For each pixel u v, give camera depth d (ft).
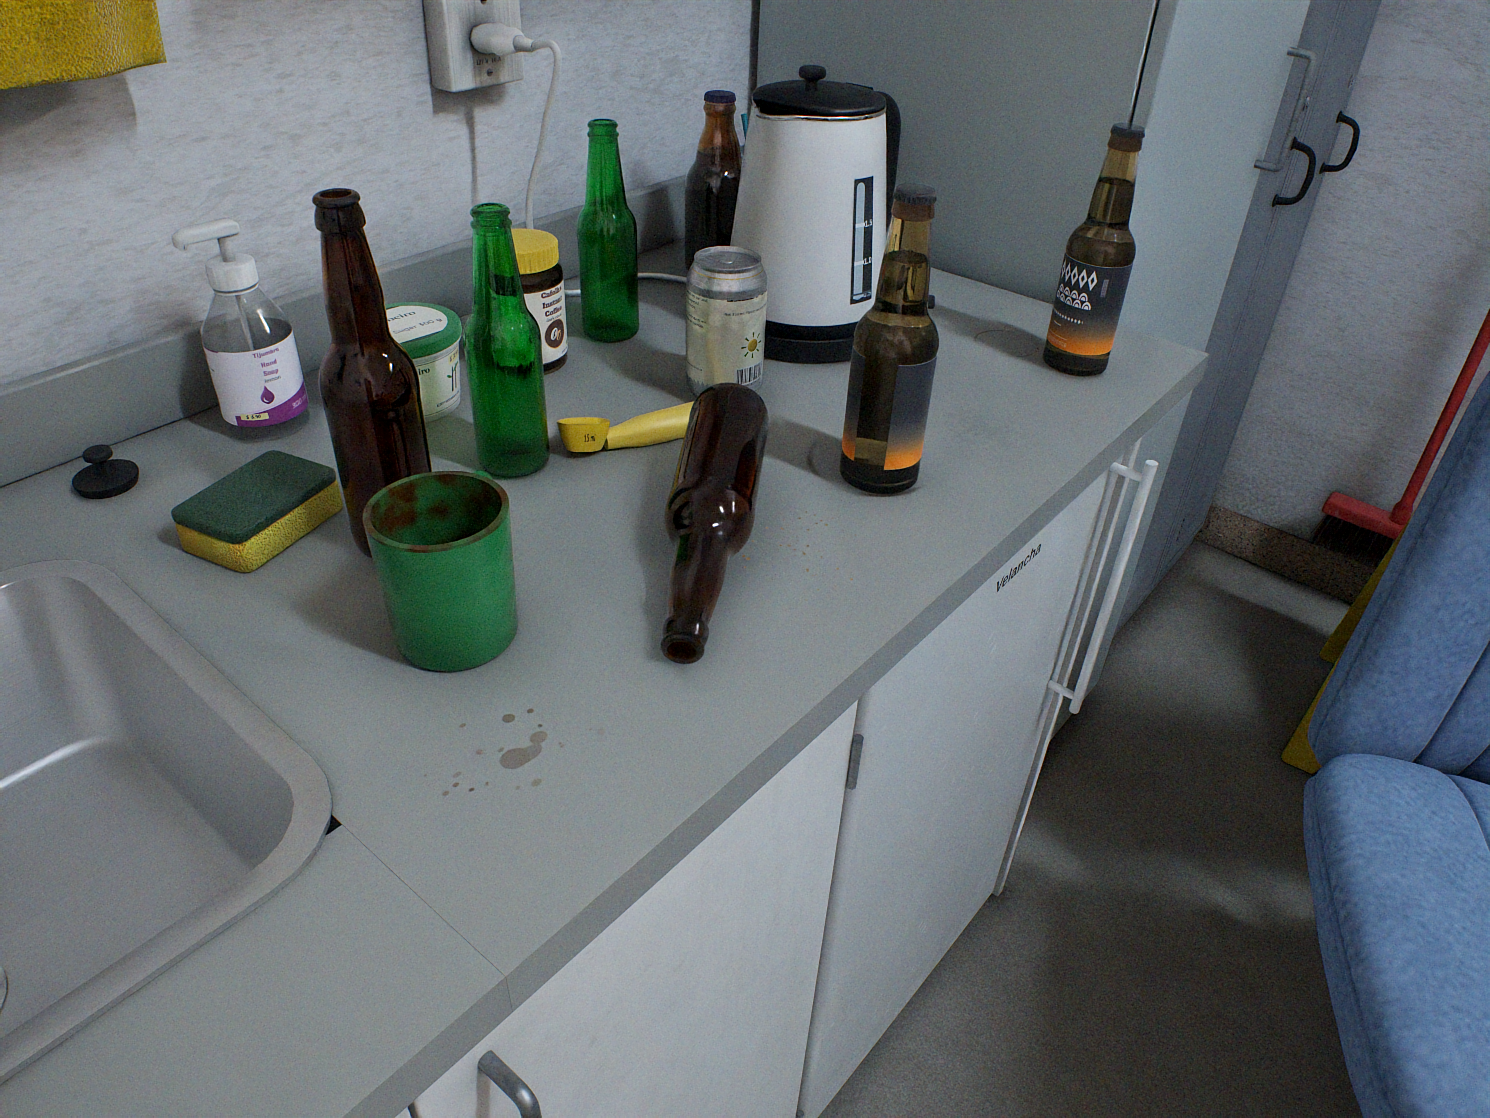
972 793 3.738
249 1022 1.372
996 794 4.063
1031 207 3.502
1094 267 2.904
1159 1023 4.534
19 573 2.127
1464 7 5.287
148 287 2.589
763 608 2.148
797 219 2.917
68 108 2.277
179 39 2.400
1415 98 5.624
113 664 2.199
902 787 3.022
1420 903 2.954
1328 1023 4.542
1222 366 5.859
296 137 2.730
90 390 2.486
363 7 2.721
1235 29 3.423
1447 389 6.175
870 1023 4.017
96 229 2.434
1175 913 5.013
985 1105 4.218
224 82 2.524
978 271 3.743
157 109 2.429
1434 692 3.533
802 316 3.056
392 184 3.016
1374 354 6.366
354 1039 1.362
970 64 3.414
